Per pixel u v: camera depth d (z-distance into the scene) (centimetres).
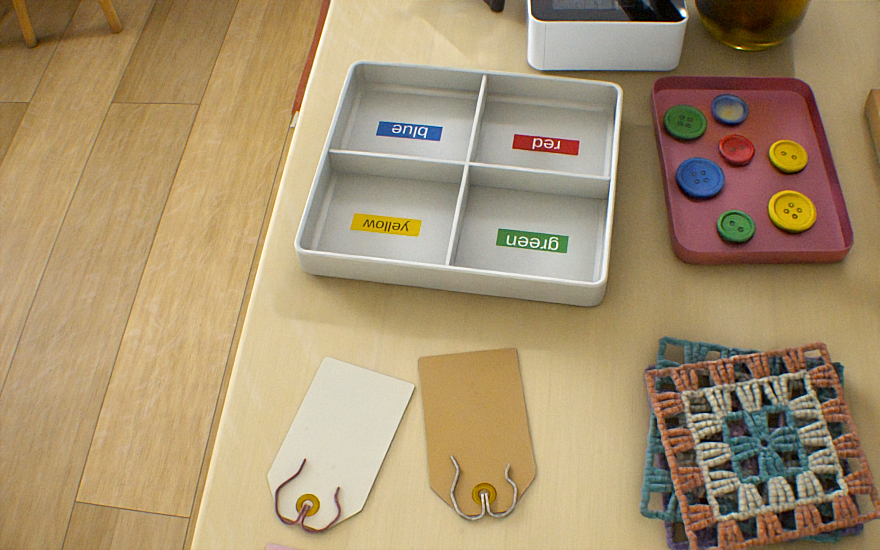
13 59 190.0
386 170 56.0
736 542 42.9
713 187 54.5
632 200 55.1
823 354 47.6
